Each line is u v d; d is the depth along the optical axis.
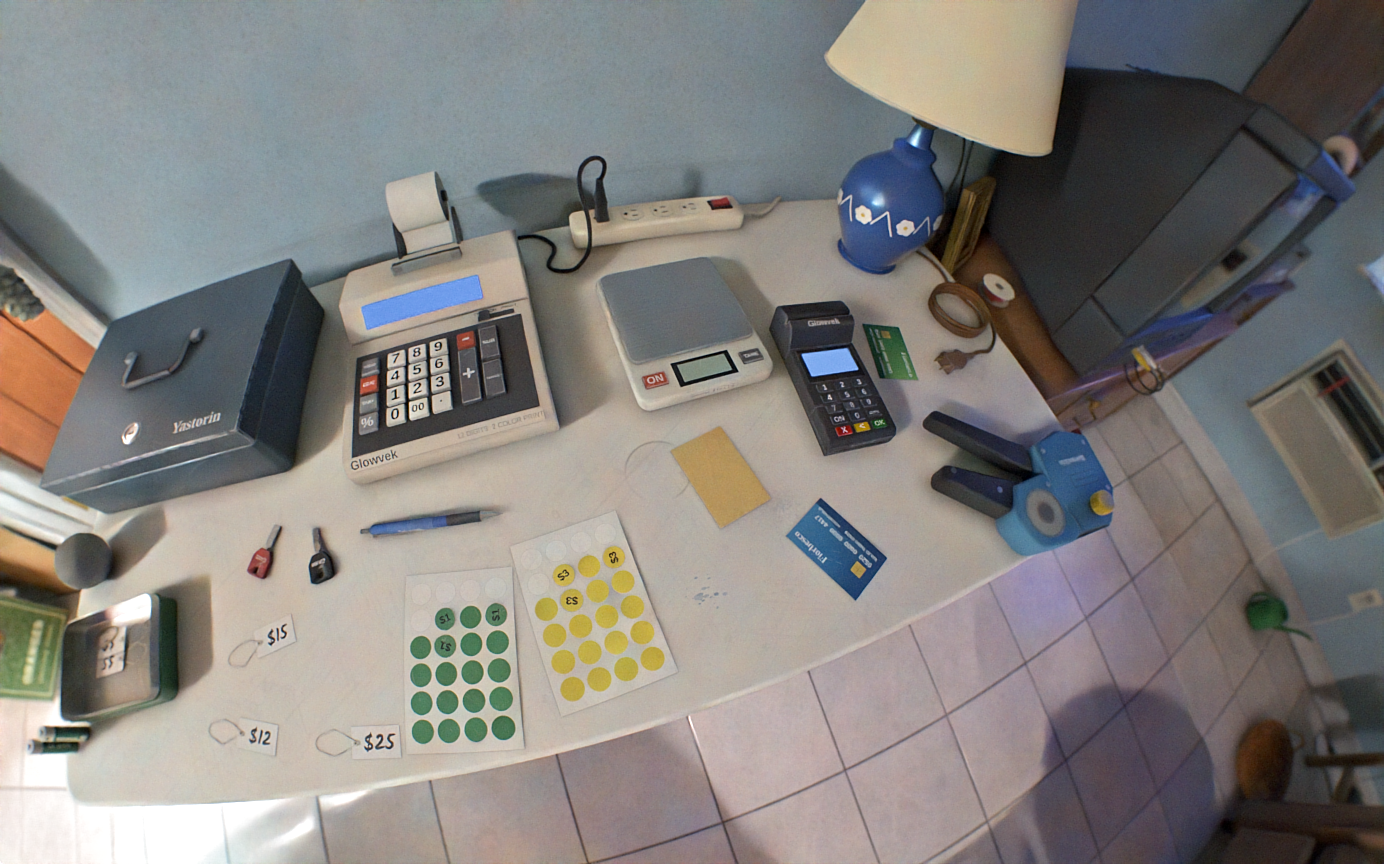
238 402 0.309
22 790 0.476
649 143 0.547
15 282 0.261
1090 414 0.997
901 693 0.967
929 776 0.865
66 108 0.207
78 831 0.492
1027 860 0.745
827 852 0.778
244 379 0.321
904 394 0.482
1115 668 0.995
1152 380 1.017
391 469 0.369
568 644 0.330
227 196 0.380
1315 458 0.896
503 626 0.331
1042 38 0.259
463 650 0.318
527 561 0.359
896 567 0.382
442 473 0.391
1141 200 0.410
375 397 0.381
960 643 1.033
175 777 0.220
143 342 0.332
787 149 0.612
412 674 0.303
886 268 0.583
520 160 0.510
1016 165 0.619
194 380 0.315
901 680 0.983
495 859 0.722
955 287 0.566
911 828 0.803
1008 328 0.623
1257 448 1.165
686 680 0.325
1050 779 0.847
